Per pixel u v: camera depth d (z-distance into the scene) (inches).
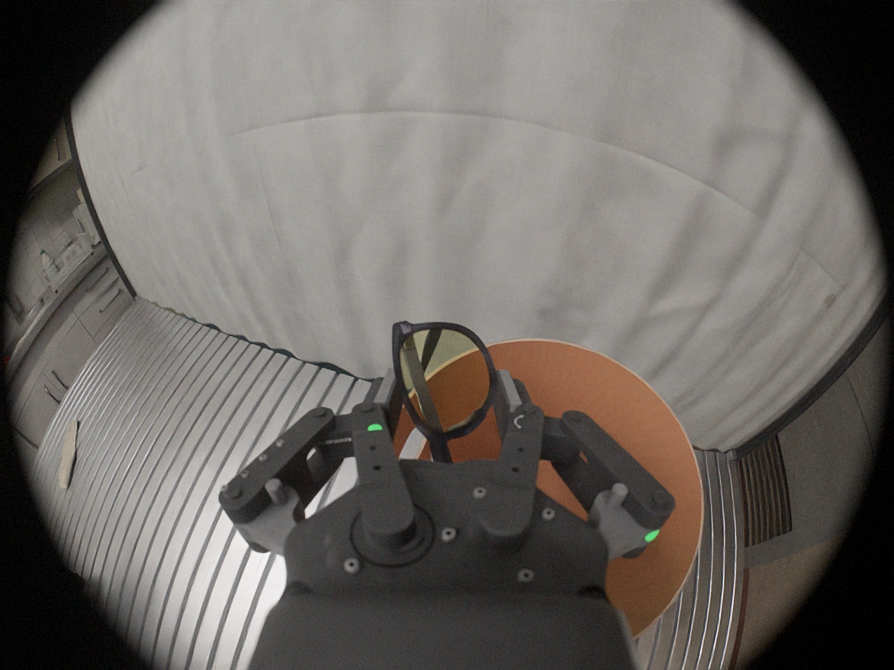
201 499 13.01
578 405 11.07
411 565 2.04
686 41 3.34
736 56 2.61
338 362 20.86
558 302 11.94
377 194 10.30
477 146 8.35
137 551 8.47
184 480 13.50
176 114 7.97
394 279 13.40
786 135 3.33
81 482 9.20
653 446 8.59
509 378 5.53
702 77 3.97
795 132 3.00
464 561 2.09
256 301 18.23
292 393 19.52
